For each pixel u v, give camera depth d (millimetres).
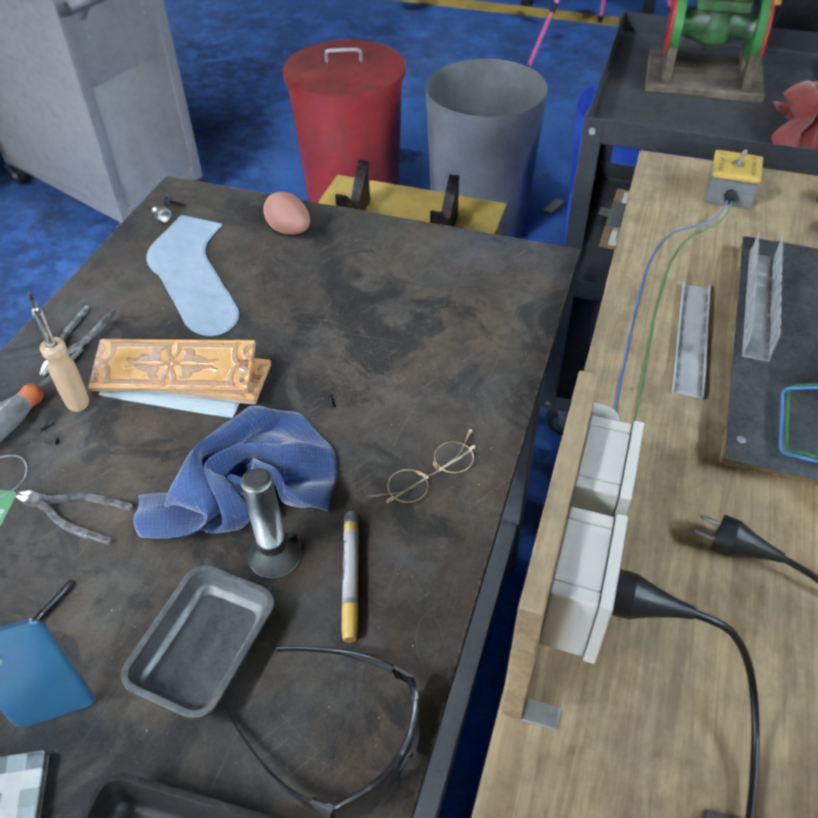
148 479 945
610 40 3515
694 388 942
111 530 898
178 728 750
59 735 747
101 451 974
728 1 1414
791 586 770
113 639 811
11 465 962
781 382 918
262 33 3621
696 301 1045
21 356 1087
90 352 1090
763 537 807
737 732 680
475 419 998
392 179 2566
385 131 2408
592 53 3434
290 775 720
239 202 1322
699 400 932
